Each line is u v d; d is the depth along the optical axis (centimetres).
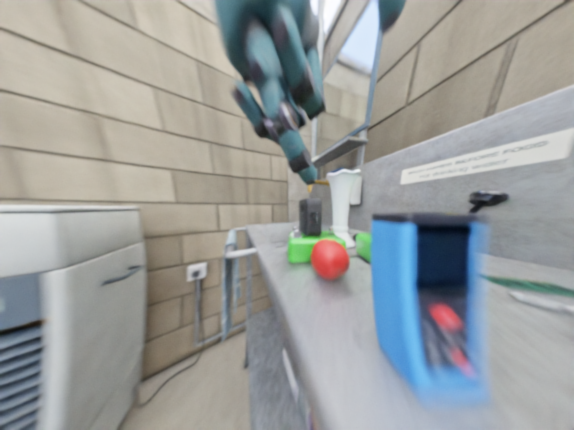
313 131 106.2
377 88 76.4
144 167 82.3
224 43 18.6
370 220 57.5
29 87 70.9
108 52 77.0
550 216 30.5
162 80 83.2
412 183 45.4
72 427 54.9
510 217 33.2
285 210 116.2
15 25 69.8
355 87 63.0
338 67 72.3
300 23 19.4
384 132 72.2
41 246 46.1
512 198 33.0
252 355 70.0
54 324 48.5
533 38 44.8
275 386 60.2
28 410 49.5
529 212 31.8
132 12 80.0
